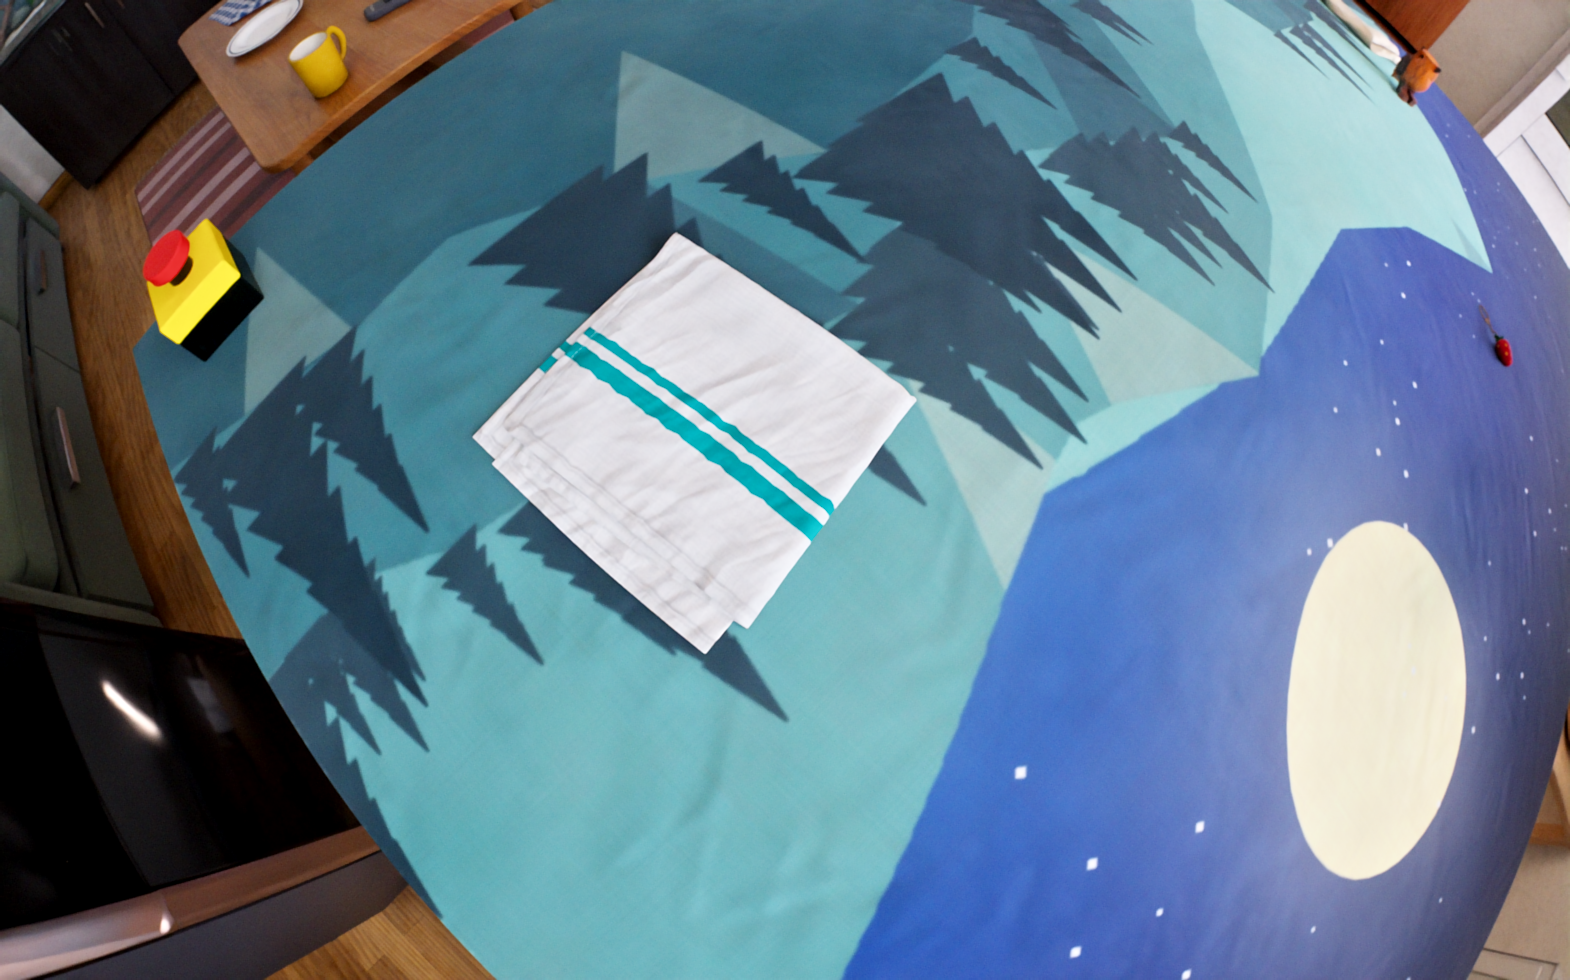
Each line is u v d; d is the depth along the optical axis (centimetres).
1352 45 54.8
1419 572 33.2
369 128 39.3
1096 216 38.6
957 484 33.4
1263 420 35.3
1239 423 35.2
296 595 30.6
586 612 31.1
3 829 21.7
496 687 30.0
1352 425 35.8
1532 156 51.4
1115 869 28.4
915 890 28.2
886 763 29.8
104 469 96.0
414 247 36.2
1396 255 41.5
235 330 34.6
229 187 122.2
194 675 49.3
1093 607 32.0
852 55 41.7
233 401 33.3
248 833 40.6
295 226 36.8
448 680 30.0
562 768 29.2
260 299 34.9
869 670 30.9
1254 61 47.6
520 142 38.5
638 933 27.3
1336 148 45.0
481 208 37.0
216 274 30.2
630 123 39.0
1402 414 36.6
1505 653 31.6
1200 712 30.6
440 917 26.8
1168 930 27.4
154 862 28.1
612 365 33.9
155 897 25.3
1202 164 41.2
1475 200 48.4
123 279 116.0
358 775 28.4
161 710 40.8
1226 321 37.1
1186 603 32.2
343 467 32.5
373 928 84.4
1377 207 43.2
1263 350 36.8
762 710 30.3
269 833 43.2
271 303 35.2
